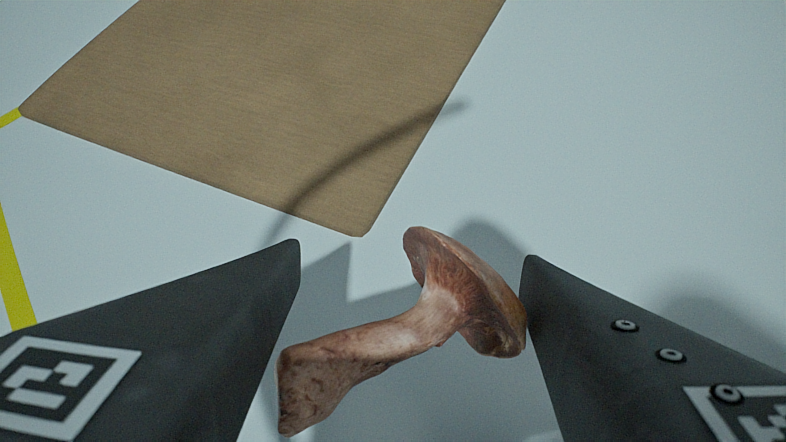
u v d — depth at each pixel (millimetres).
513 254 229
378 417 192
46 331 71
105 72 317
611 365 79
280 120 279
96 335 72
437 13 328
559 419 95
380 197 245
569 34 316
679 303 210
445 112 281
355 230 236
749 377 71
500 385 196
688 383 69
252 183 255
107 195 262
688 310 208
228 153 268
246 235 243
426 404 194
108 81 311
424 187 253
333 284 225
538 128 271
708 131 264
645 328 89
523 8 334
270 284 108
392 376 201
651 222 234
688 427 61
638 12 328
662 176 249
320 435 189
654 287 215
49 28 365
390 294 221
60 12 377
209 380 74
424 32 317
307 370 111
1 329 220
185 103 293
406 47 309
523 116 277
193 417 67
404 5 335
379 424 190
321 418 112
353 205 244
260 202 251
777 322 201
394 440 187
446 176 256
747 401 65
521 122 274
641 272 220
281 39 321
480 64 303
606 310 97
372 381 200
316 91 291
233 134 275
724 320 204
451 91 289
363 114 278
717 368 74
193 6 352
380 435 188
